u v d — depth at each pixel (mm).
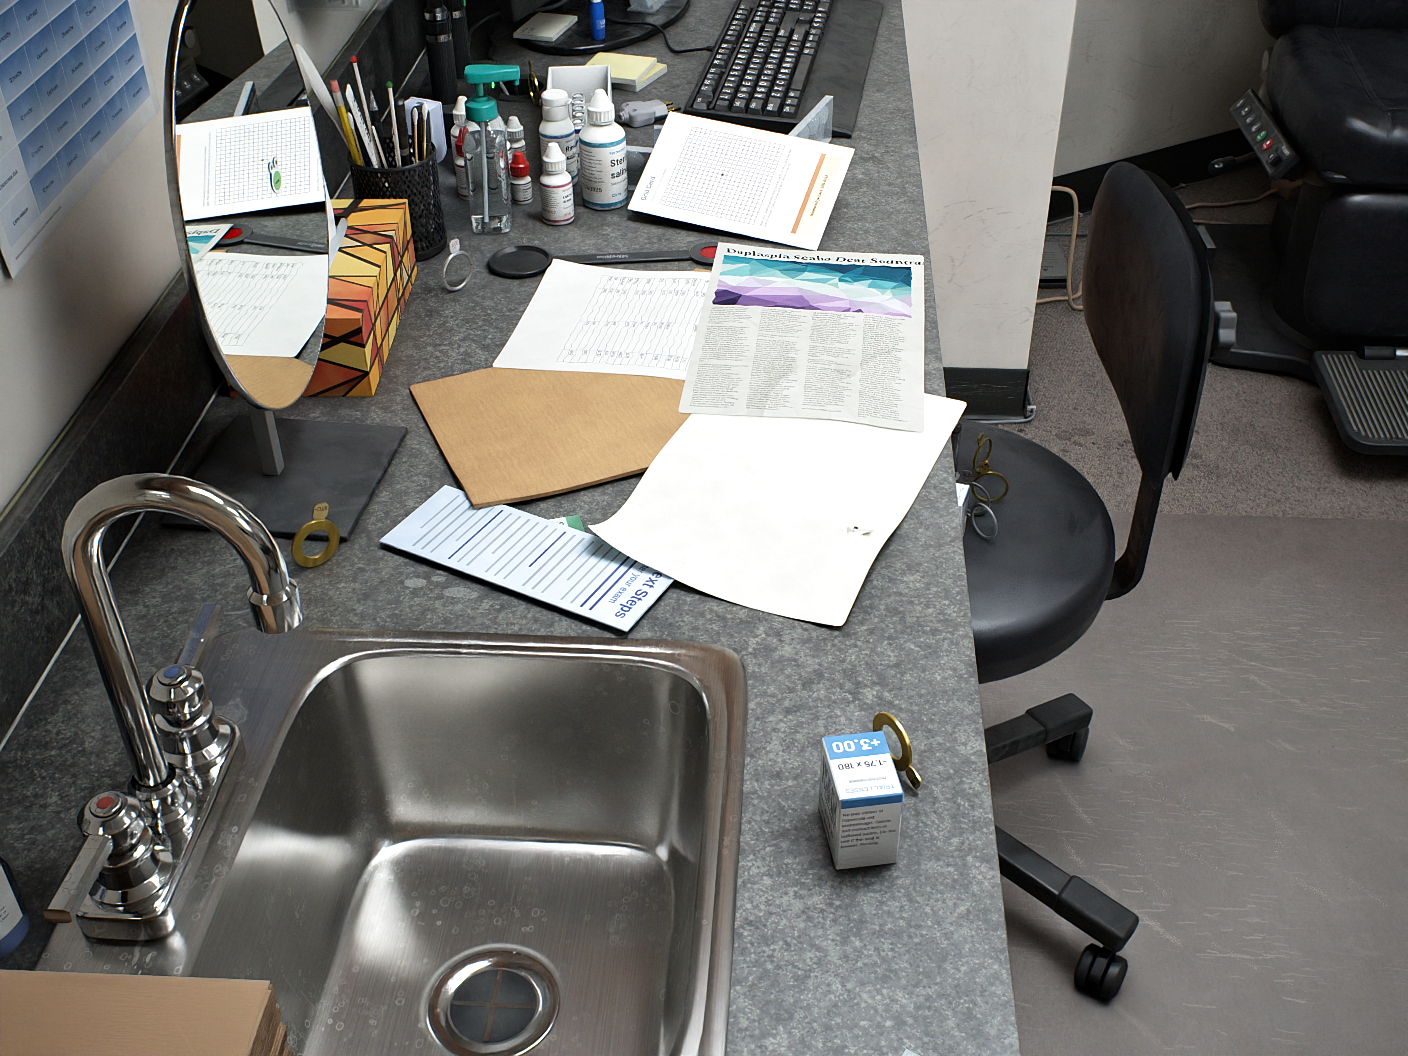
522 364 1314
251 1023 711
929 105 2383
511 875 1061
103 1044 703
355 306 1254
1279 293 2889
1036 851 1911
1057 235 3287
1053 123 2387
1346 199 2486
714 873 866
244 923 891
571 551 1099
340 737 1033
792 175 1528
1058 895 1717
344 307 1253
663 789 1055
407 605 1063
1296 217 2808
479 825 1083
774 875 867
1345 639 2225
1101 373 2832
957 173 2447
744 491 1161
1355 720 2091
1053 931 1813
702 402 1254
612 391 1271
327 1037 957
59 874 874
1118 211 1475
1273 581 2334
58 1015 716
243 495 1160
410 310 1402
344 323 1241
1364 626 2248
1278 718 2096
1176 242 1342
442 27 1641
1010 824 1947
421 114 1424
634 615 1042
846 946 827
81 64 1072
